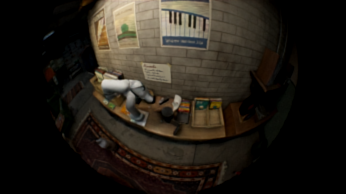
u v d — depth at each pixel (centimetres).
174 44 54.0
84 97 122.4
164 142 79.2
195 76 63.9
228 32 39.2
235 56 45.3
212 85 64.3
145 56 65.9
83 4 27.5
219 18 36.8
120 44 65.7
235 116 49.8
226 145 49.4
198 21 41.9
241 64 46.2
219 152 42.9
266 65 24.5
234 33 37.8
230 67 50.9
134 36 57.9
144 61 69.0
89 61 153.7
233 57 46.3
